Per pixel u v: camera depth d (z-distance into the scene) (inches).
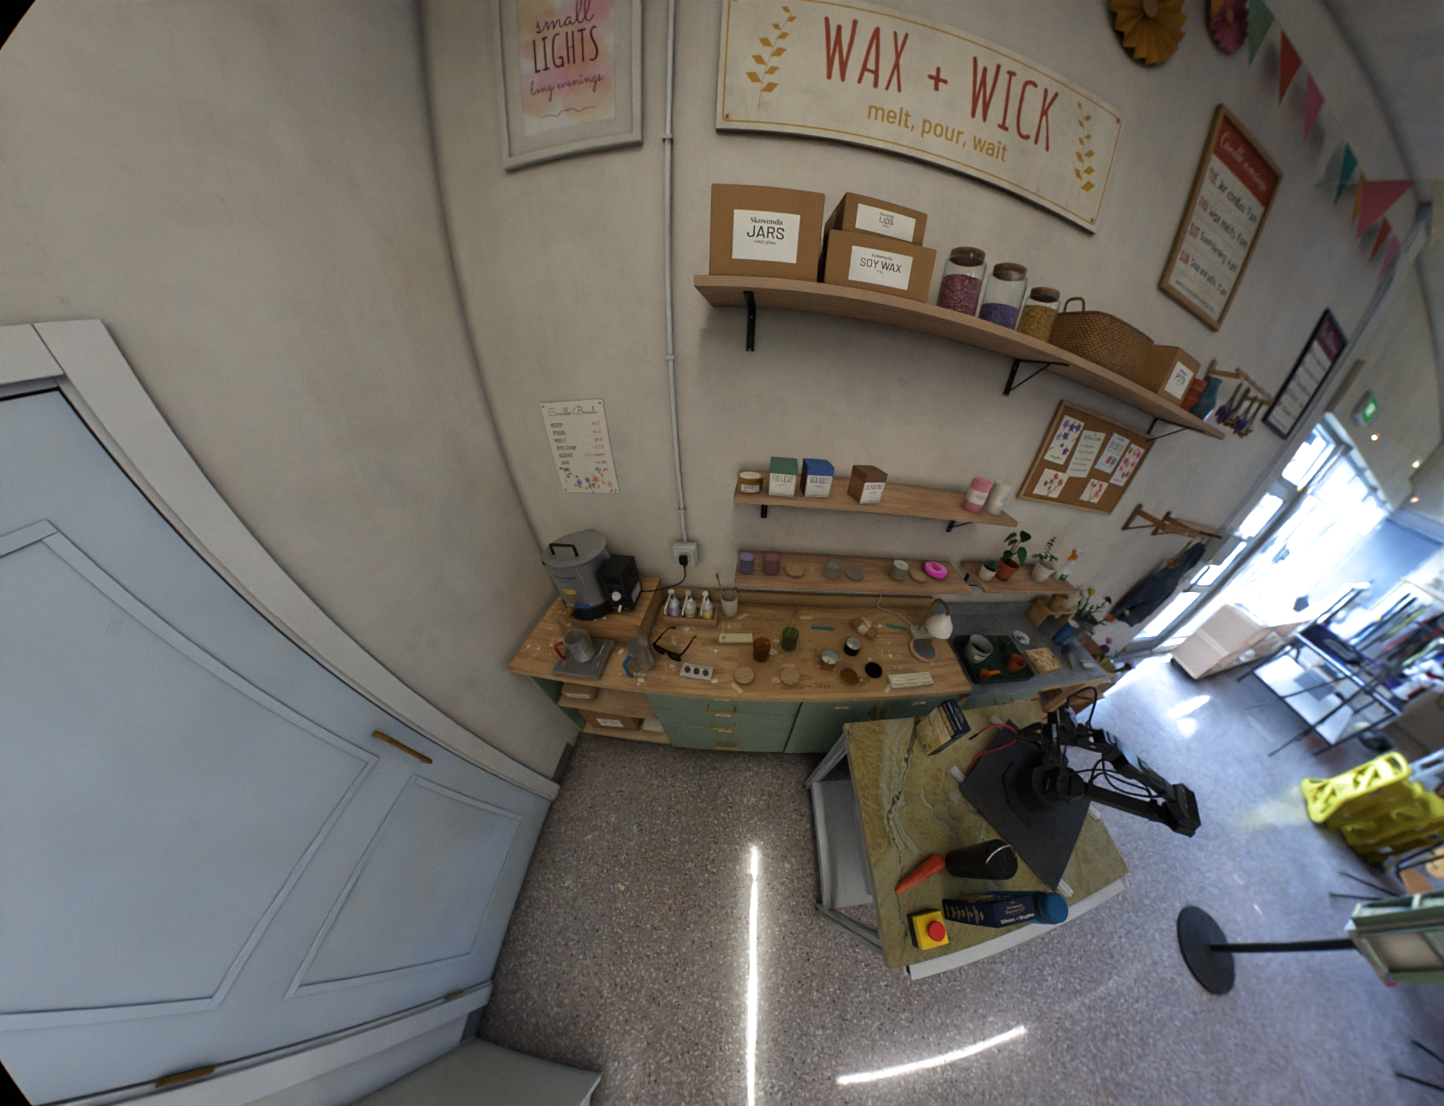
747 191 15.76
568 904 32.51
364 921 11.07
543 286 24.74
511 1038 15.54
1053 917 11.81
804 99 14.79
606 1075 14.98
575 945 27.86
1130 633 71.37
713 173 19.49
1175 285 19.52
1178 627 74.29
